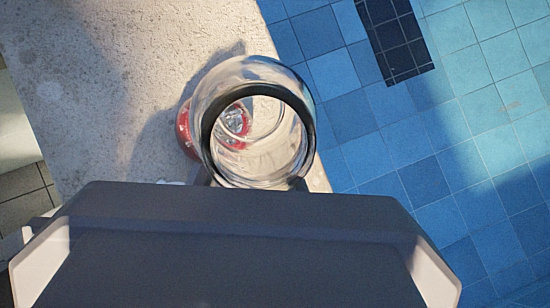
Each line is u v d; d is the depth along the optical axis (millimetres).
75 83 497
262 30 551
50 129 487
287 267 102
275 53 553
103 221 112
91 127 496
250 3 551
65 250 113
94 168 493
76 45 501
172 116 517
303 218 119
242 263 102
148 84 514
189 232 112
